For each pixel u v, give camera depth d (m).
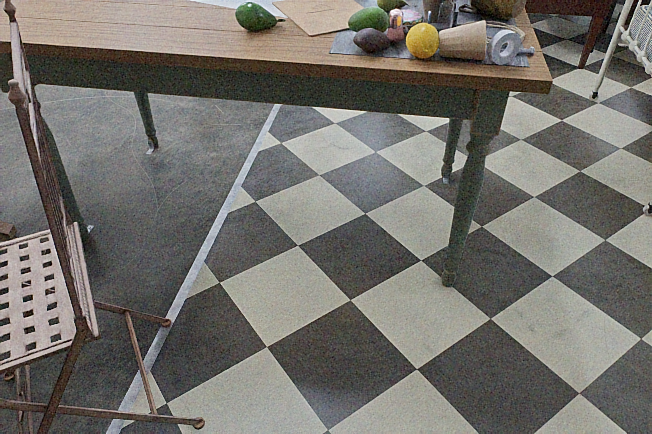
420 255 1.762
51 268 1.095
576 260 1.744
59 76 1.381
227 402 1.343
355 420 1.305
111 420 1.305
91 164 2.182
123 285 1.656
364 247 1.792
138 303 1.599
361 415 1.316
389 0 1.378
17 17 1.383
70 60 1.343
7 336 1.503
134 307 1.587
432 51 1.138
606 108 2.560
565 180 2.095
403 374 1.407
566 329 1.523
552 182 2.085
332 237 1.832
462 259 1.747
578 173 2.133
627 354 1.456
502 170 2.149
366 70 1.145
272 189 2.048
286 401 1.345
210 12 1.414
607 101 2.616
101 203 1.980
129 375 1.404
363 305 1.593
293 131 2.390
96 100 2.623
